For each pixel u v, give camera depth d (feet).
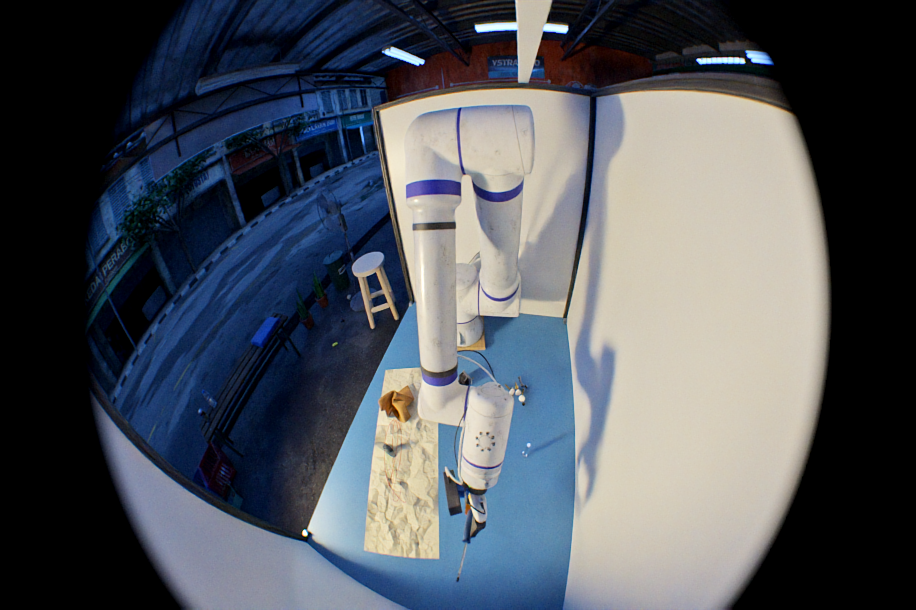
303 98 6.451
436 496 2.054
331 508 1.897
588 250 2.541
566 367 2.996
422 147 1.300
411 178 1.393
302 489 4.022
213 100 2.705
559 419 2.492
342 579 1.201
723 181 0.394
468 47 9.731
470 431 1.452
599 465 1.476
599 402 1.788
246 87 3.732
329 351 7.379
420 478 2.207
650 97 0.795
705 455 0.422
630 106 1.084
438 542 1.698
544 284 3.426
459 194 1.493
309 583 0.810
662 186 0.898
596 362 2.028
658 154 0.878
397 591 1.308
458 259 3.610
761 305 0.250
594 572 0.890
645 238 1.172
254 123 4.669
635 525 0.727
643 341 1.165
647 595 0.341
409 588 1.341
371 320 7.826
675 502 0.501
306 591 0.690
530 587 1.252
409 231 3.547
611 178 1.697
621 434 1.248
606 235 1.927
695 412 0.562
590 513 1.347
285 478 4.143
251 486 3.716
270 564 0.684
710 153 0.435
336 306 9.192
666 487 0.607
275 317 6.675
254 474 4.001
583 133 2.073
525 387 2.861
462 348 3.424
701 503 0.341
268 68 3.491
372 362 6.913
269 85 4.631
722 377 0.431
